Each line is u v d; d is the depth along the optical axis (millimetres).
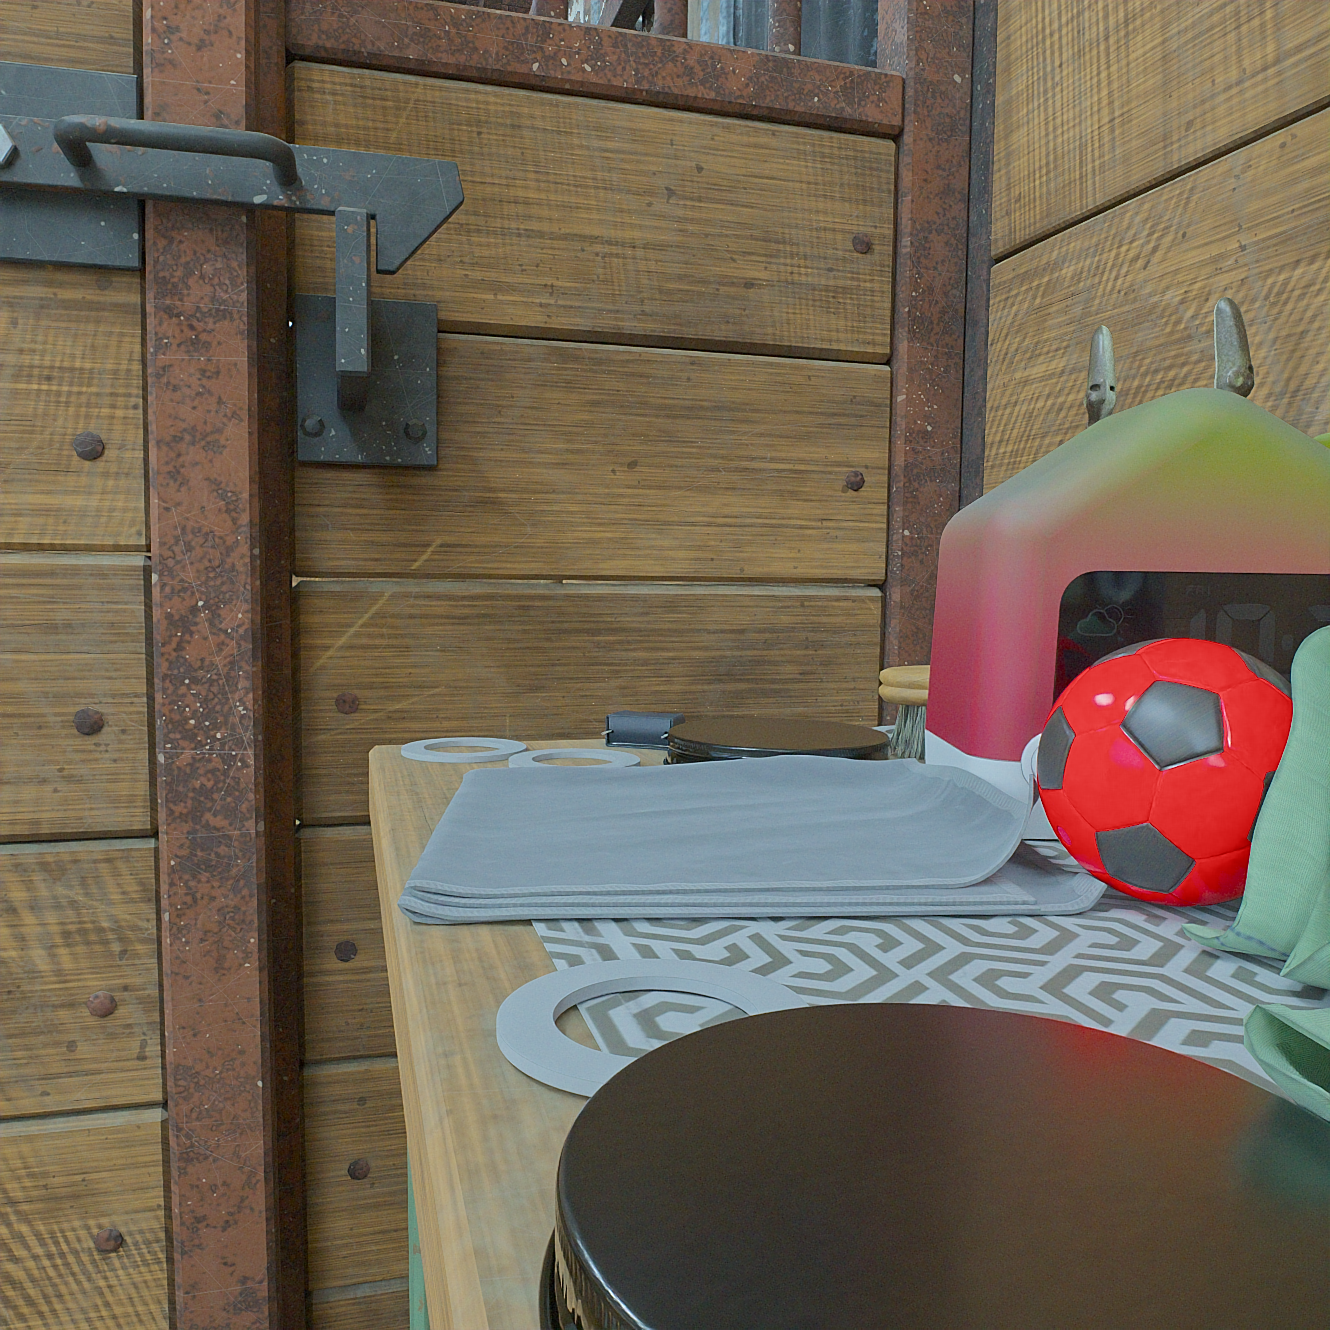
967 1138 120
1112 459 314
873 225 717
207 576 533
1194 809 227
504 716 678
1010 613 316
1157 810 230
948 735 352
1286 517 311
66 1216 547
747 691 721
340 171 521
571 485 677
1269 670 241
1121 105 590
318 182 518
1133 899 262
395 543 651
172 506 526
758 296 699
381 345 631
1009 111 689
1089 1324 89
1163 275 561
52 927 537
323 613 643
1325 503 311
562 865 269
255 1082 560
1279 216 490
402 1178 684
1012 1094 130
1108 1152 117
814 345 712
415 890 243
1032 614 314
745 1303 92
